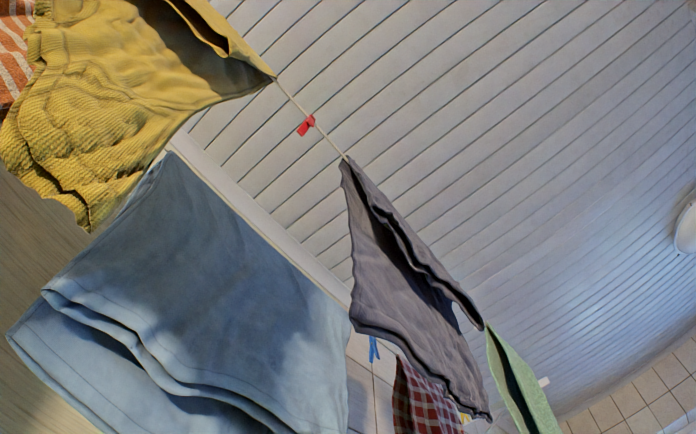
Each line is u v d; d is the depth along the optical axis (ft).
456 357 1.075
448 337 1.180
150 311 0.801
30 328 0.539
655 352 4.167
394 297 0.952
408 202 2.720
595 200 2.707
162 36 0.731
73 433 0.762
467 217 2.788
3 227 0.933
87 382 0.591
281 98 2.315
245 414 0.936
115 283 0.756
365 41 2.125
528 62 2.152
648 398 3.890
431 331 1.063
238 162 2.546
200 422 0.782
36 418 0.686
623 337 3.812
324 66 2.210
